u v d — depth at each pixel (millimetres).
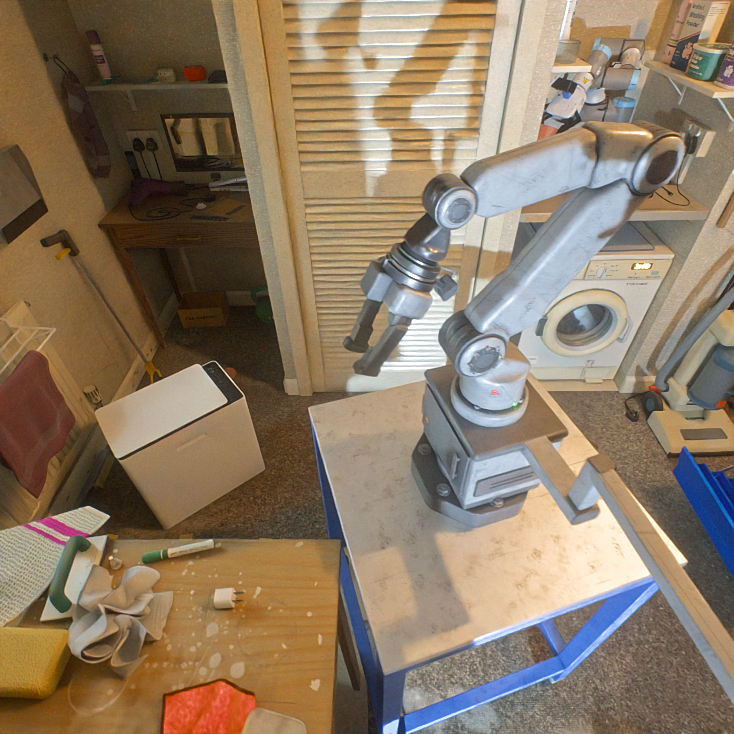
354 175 1508
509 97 1333
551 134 1591
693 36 1518
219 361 2411
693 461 1544
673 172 523
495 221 1593
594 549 791
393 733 1039
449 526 827
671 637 1427
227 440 1660
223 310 2599
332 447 961
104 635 690
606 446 1963
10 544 848
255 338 2545
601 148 488
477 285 1773
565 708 1301
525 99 1336
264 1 1202
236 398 1597
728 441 1895
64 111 1781
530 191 499
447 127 1408
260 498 1811
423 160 1490
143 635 700
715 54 1411
